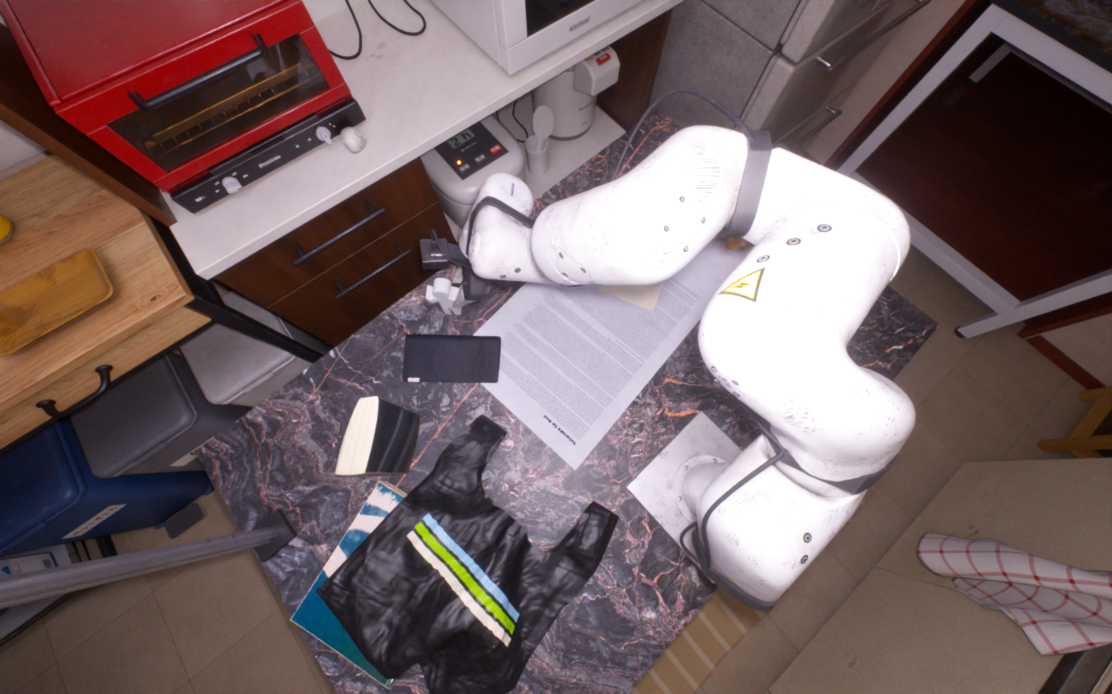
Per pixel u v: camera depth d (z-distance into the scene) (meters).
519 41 0.751
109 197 0.717
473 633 0.586
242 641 1.235
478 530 0.669
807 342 0.213
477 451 0.676
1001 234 1.721
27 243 0.686
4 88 0.504
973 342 1.559
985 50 2.089
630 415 0.756
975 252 1.691
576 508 0.702
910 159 1.853
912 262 1.675
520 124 1.352
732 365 0.230
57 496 0.946
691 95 1.209
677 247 0.274
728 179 0.286
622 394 0.769
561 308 0.827
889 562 1.195
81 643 1.233
